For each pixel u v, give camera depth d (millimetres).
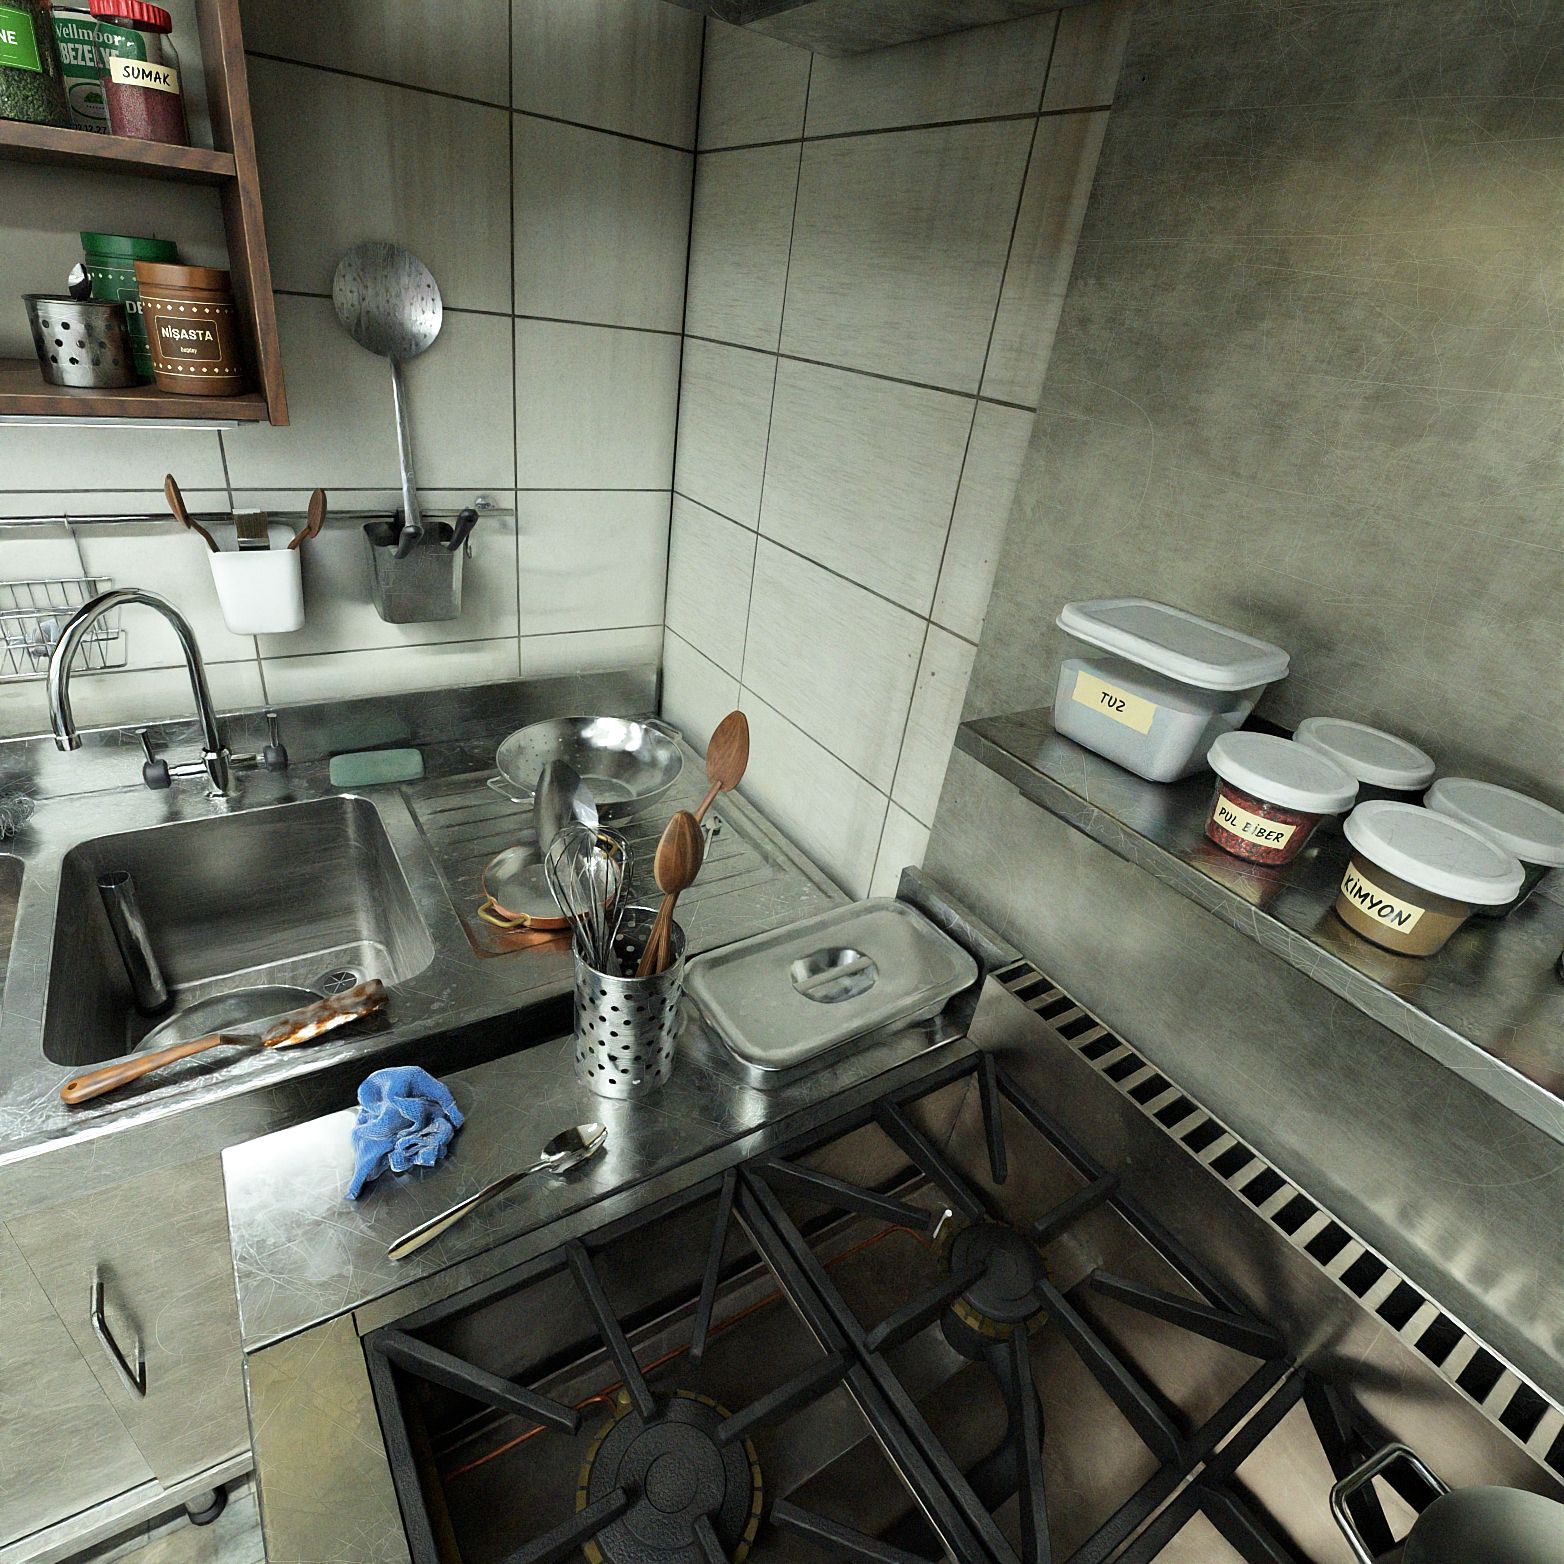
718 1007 866
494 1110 796
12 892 1082
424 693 1389
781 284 1137
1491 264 519
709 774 796
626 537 1493
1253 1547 552
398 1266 658
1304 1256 662
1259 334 644
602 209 1221
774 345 1175
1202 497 707
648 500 1482
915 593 1029
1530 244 501
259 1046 857
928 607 1015
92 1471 980
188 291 816
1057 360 798
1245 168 629
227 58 727
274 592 1142
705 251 1277
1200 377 689
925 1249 953
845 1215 968
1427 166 536
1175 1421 803
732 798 1407
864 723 1159
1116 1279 700
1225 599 706
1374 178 562
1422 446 570
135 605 1144
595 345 1309
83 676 1151
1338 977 463
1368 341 585
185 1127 789
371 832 1299
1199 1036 801
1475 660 567
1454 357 545
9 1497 929
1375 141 557
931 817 1078
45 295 830
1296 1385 659
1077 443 797
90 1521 1002
